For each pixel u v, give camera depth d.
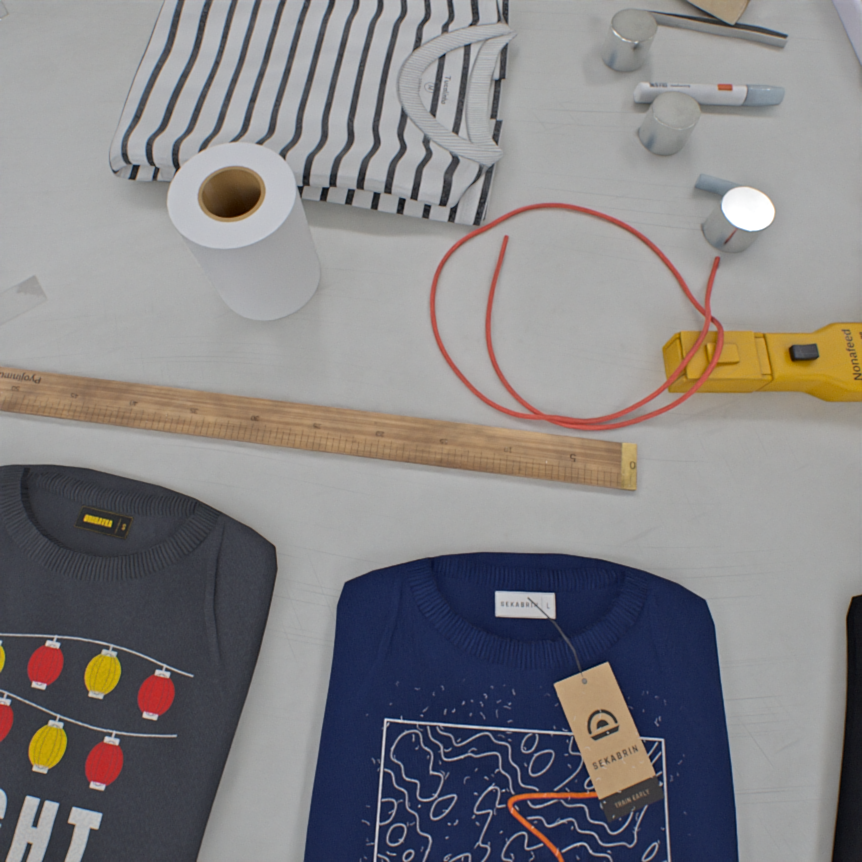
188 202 0.375
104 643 0.367
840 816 0.349
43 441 0.428
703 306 0.465
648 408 0.438
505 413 0.434
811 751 0.366
